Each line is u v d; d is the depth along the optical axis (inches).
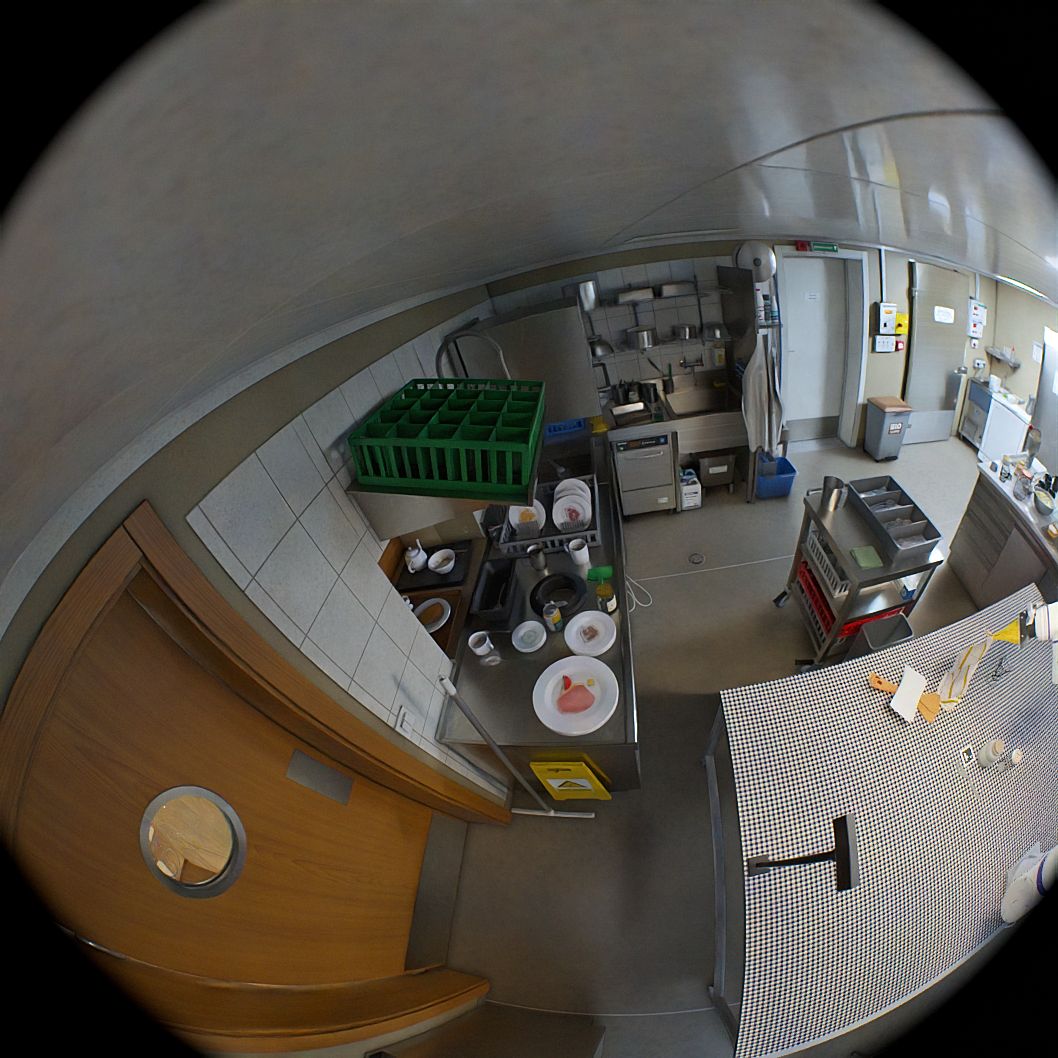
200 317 5.92
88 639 10.59
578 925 43.56
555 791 56.94
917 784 22.22
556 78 2.35
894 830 19.94
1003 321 57.17
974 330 69.84
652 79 2.39
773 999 10.74
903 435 101.18
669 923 39.75
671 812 57.47
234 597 23.62
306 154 2.42
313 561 33.07
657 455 107.16
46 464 3.91
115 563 13.40
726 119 3.58
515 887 52.05
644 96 2.95
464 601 65.58
